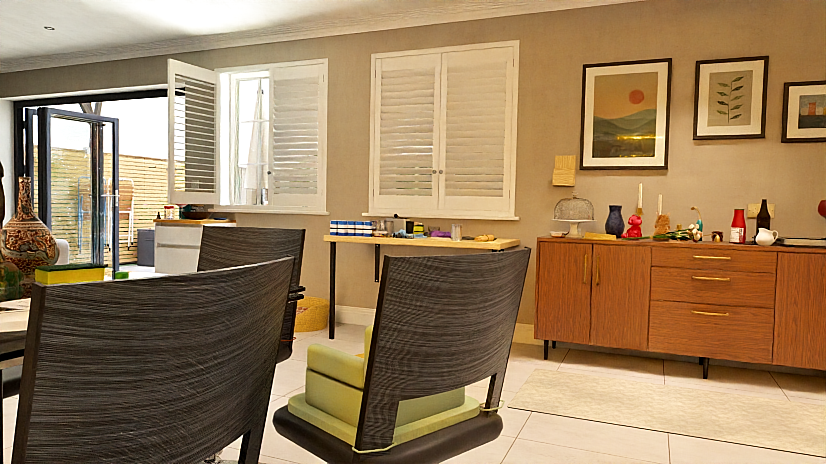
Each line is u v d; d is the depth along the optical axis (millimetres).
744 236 3420
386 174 4812
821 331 3082
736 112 3582
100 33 5090
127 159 8506
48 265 1735
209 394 861
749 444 2417
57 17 4665
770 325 3174
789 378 3414
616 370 3510
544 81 4061
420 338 1158
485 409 1407
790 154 3498
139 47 5463
